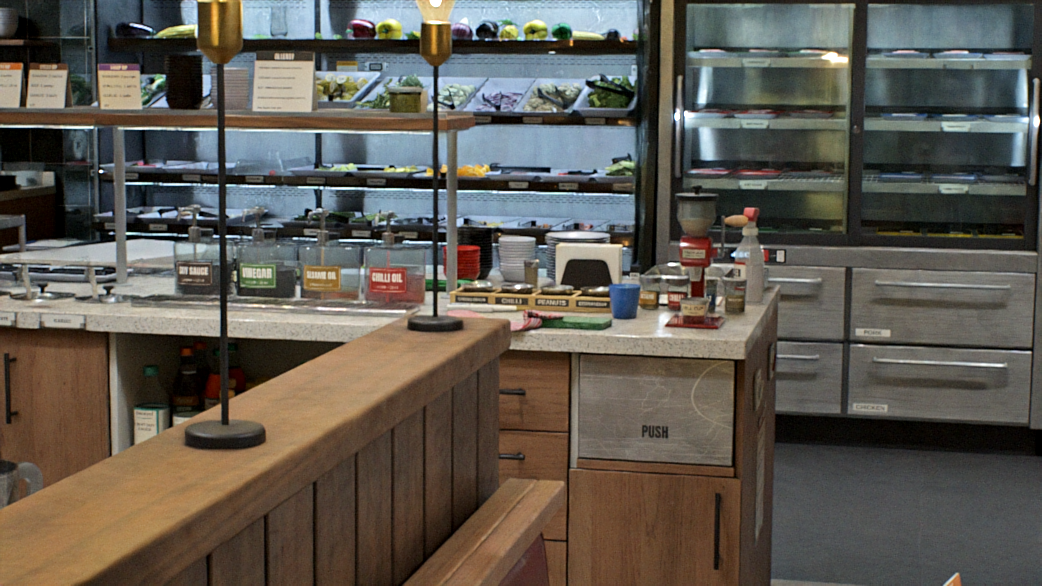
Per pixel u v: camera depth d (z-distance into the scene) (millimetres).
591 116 7114
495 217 7724
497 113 7190
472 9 7692
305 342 4449
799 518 5769
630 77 7465
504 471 3880
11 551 1153
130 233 7635
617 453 3822
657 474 3805
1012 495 6107
